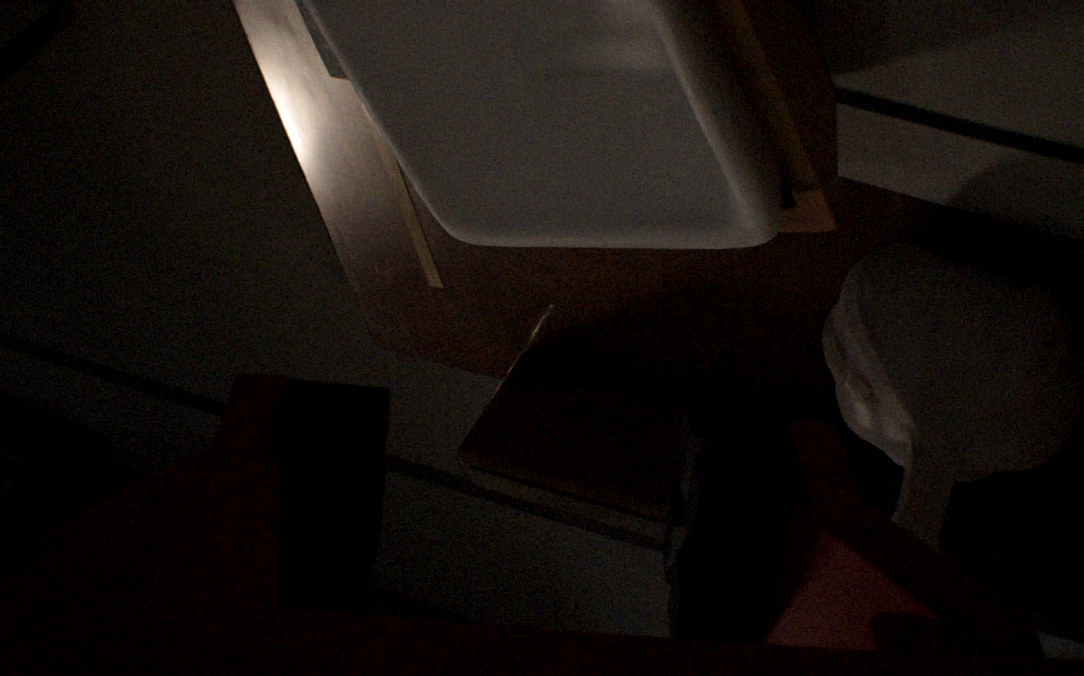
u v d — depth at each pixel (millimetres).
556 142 349
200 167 2219
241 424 141
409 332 502
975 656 107
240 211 2255
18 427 3215
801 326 407
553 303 453
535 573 2666
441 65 341
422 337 500
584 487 432
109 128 2260
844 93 340
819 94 323
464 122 349
